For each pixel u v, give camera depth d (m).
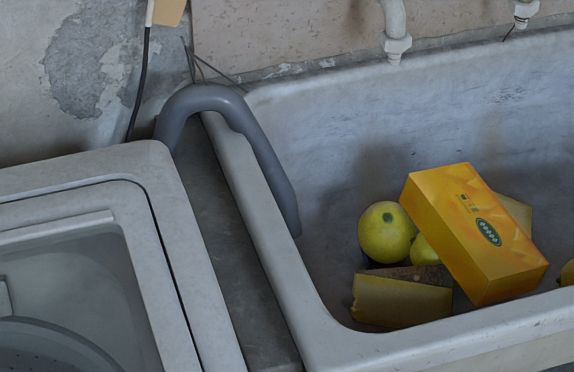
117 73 1.422
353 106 1.514
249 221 1.302
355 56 1.501
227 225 1.334
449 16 1.511
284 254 1.253
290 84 1.474
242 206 1.323
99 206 1.164
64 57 1.383
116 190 1.179
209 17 1.398
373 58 1.511
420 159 1.587
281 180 1.441
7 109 1.404
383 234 1.440
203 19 1.397
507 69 1.559
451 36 1.531
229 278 1.274
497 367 1.311
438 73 1.529
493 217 1.391
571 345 1.330
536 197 1.596
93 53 1.393
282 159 1.513
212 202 1.361
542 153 1.639
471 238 1.357
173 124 1.379
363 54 1.504
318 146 1.527
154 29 1.398
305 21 1.446
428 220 1.396
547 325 1.200
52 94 1.411
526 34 1.555
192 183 1.385
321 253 1.518
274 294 1.258
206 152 1.426
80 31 1.367
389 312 1.409
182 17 1.400
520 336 1.196
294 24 1.444
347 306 1.450
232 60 1.450
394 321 1.417
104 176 1.196
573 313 1.201
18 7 1.319
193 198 1.366
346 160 1.552
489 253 1.345
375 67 1.500
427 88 1.535
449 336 1.169
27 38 1.350
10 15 1.323
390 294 1.389
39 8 1.329
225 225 1.334
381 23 1.484
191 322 1.079
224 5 1.394
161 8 1.349
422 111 1.550
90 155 1.232
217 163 1.411
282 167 1.448
